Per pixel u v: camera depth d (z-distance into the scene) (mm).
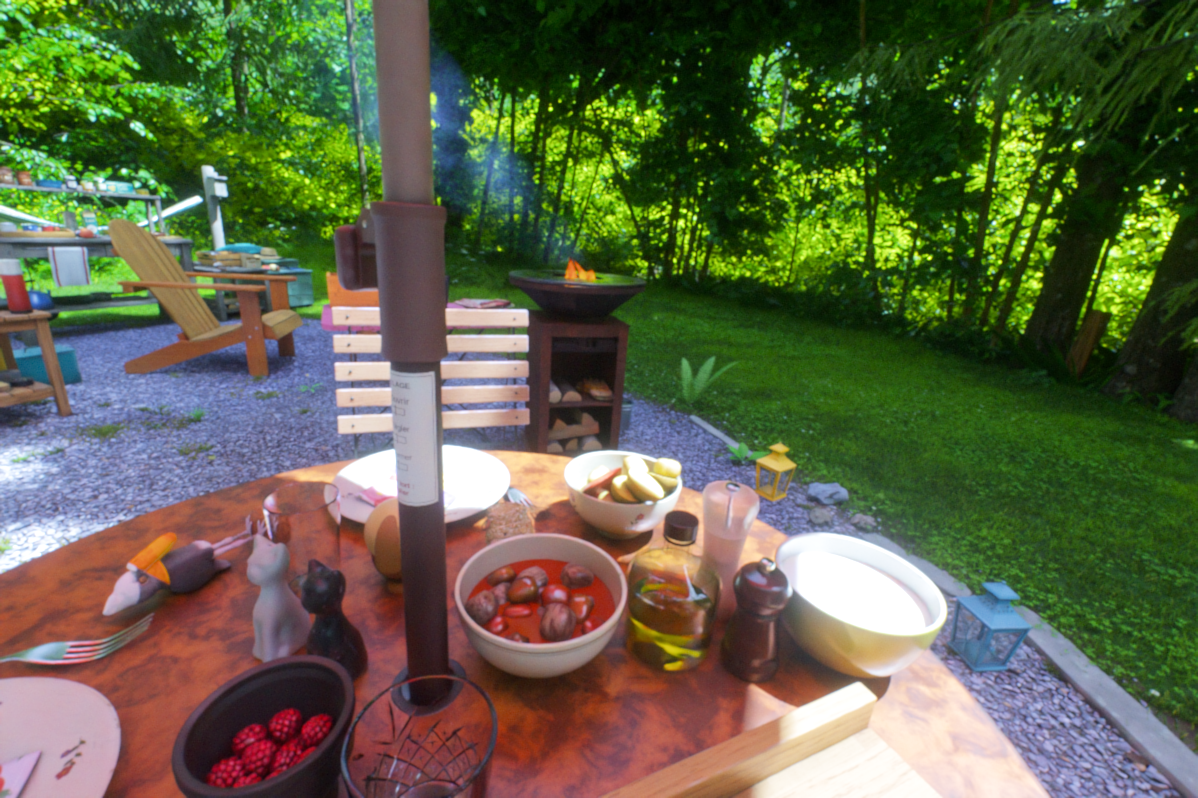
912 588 515
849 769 385
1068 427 3650
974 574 1851
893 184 6542
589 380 2684
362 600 541
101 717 375
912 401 4004
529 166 11317
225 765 311
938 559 1939
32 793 333
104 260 7388
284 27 15144
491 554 519
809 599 493
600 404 2424
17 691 390
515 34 9762
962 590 1772
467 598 481
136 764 369
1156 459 3104
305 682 364
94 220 4381
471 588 492
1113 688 1396
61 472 2152
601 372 2734
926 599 495
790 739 373
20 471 2131
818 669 495
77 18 9876
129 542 606
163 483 2115
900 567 528
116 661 450
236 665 454
